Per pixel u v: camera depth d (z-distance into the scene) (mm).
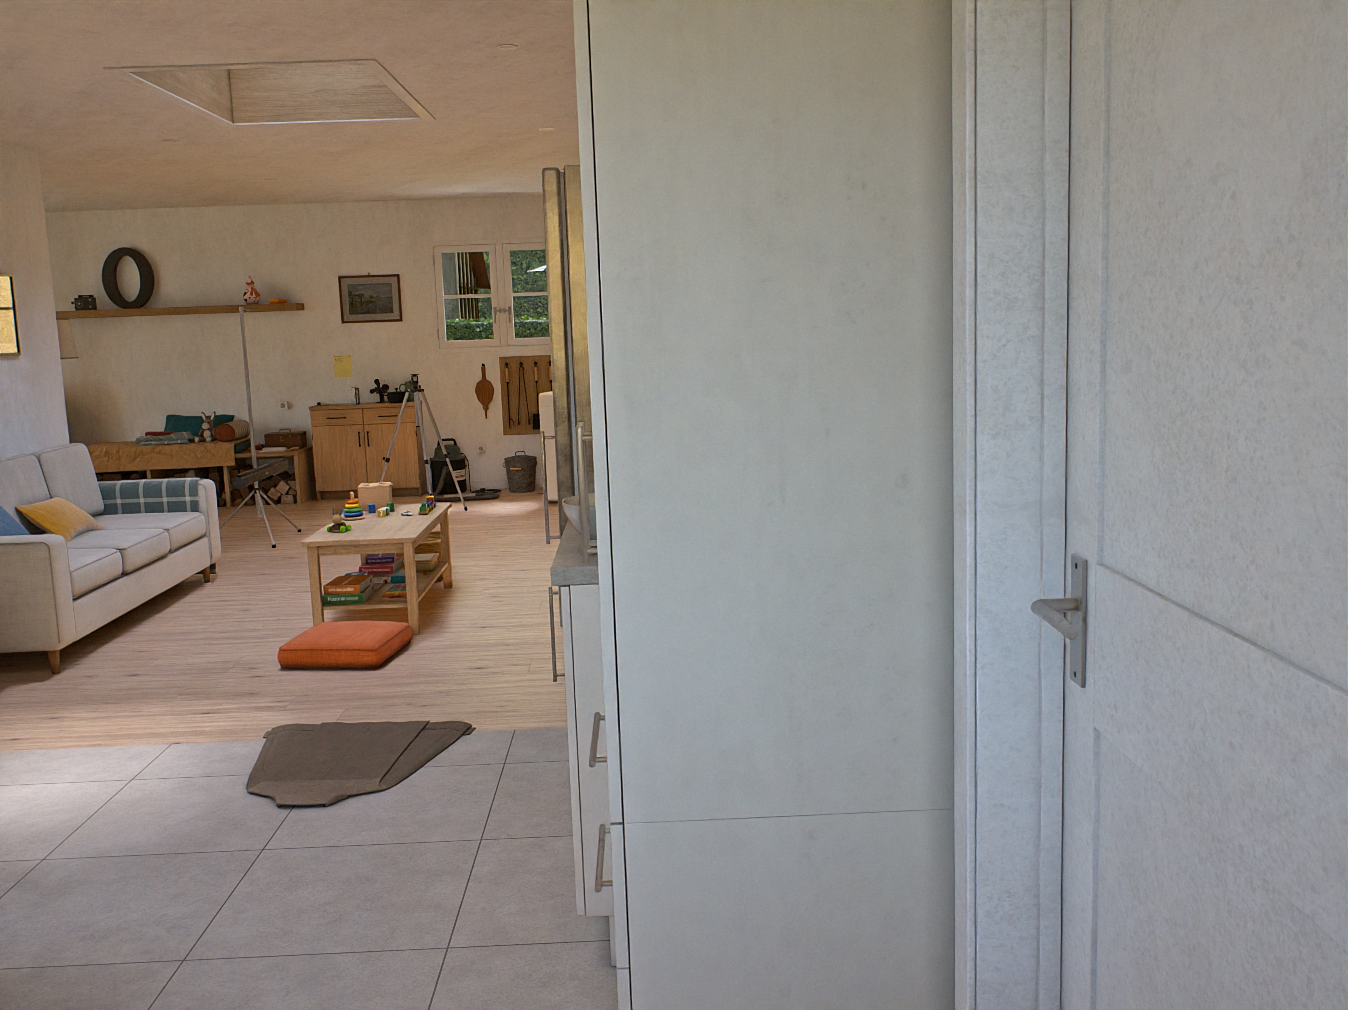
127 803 3795
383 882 3188
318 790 3810
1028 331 1533
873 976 1759
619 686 1687
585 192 1593
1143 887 1376
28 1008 2644
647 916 1736
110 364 10651
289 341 10666
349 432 10446
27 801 3842
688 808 1715
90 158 7500
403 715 4567
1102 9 1375
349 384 10733
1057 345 1525
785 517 1660
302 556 7915
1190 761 1223
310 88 6428
